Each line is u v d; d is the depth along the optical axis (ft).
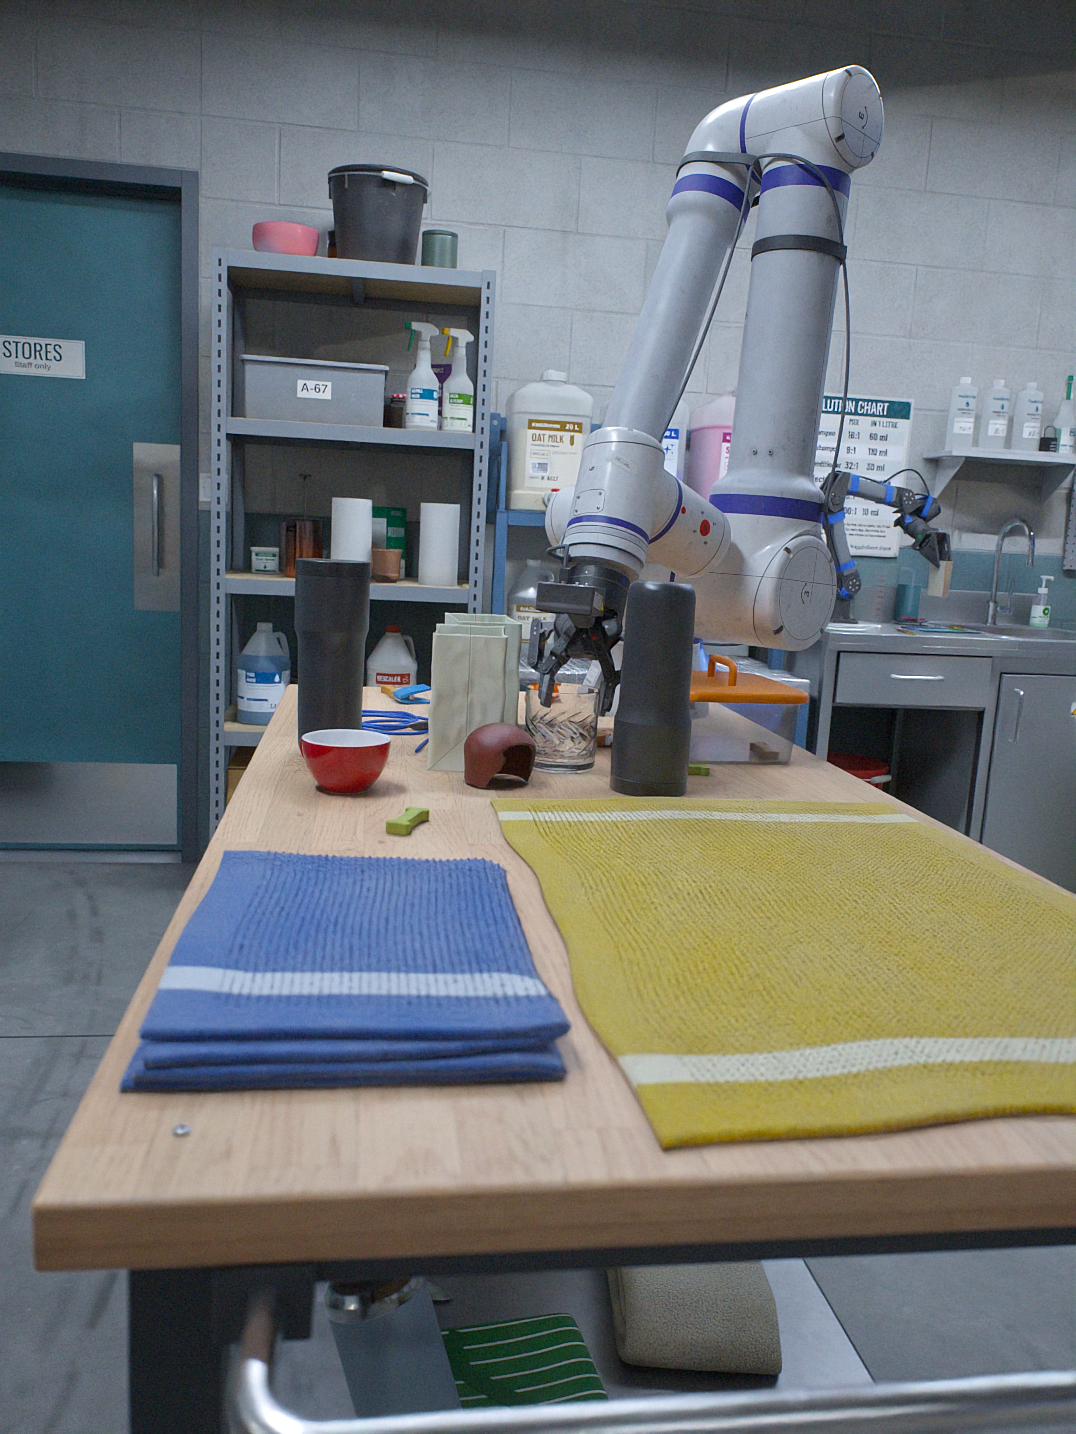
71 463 11.375
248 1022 1.815
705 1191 1.577
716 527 4.682
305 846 3.043
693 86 11.304
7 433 11.239
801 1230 1.611
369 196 9.933
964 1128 1.749
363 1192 1.506
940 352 12.151
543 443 10.590
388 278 9.771
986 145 11.837
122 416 11.368
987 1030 2.079
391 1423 1.289
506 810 3.474
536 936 2.468
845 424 12.108
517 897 2.720
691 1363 3.668
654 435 4.984
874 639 10.453
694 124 11.369
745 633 4.995
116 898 10.703
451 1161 1.583
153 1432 1.626
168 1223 1.469
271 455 11.328
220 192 10.839
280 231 9.852
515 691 4.618
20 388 11.185
